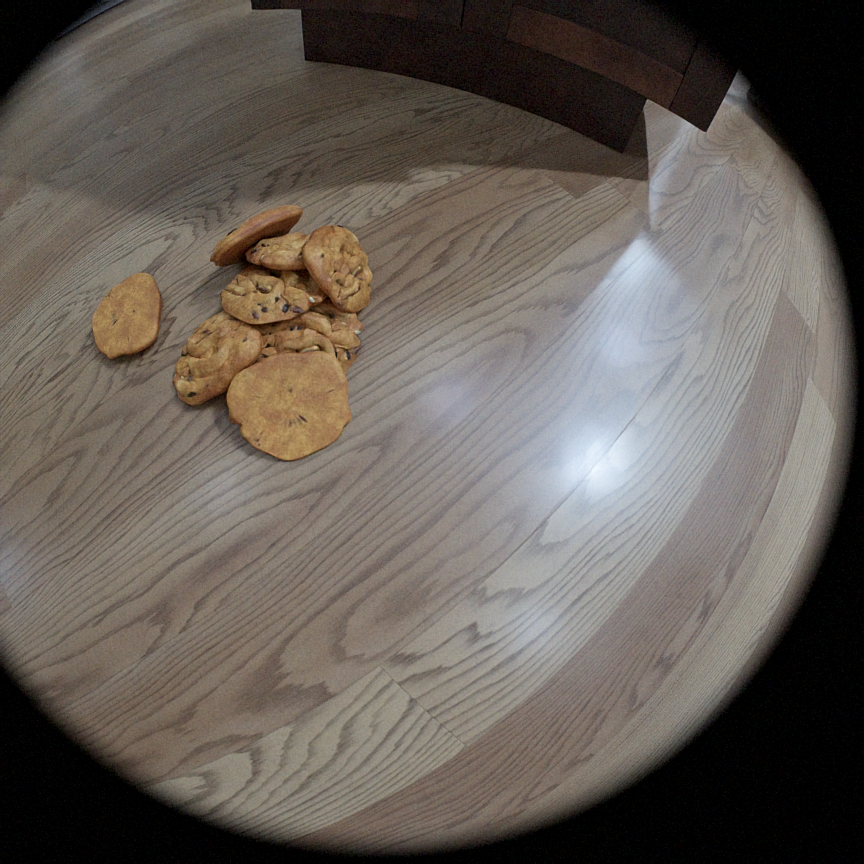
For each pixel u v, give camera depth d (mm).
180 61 619
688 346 356
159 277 372
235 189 422
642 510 291
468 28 417
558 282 378
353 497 296
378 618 261
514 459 309
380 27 472
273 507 291
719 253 420
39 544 261
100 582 256
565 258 391
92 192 436
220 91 533
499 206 417
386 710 231
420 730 224
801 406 331
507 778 201
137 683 224
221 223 400
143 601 254
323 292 317
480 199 420
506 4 359
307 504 292
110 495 286
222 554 275
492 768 206
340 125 475
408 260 381
